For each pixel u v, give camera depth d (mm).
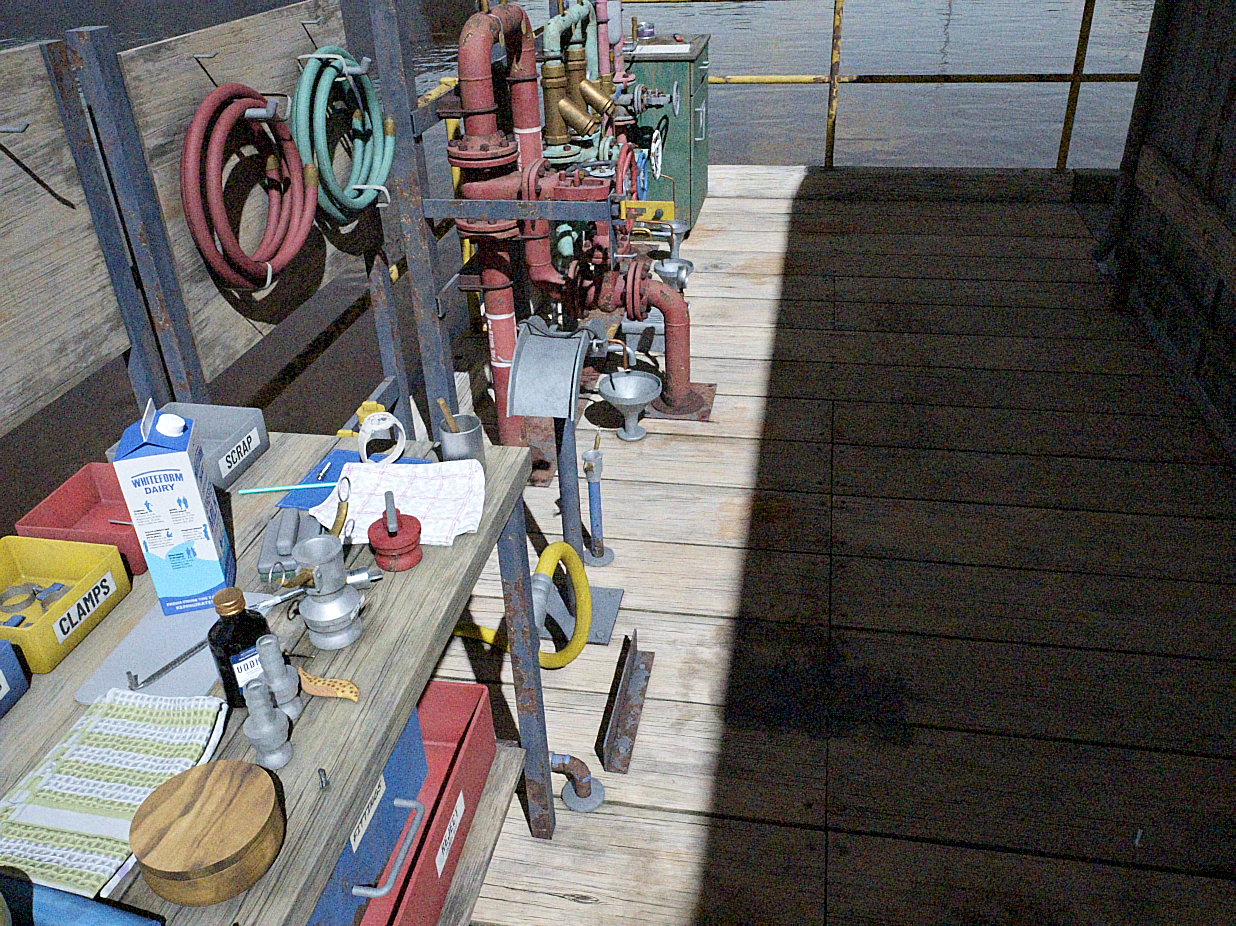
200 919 916
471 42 2690
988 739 2231
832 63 5431
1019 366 3816
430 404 3052
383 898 1644
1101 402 3545
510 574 1714
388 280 2609
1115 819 2036
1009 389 3657
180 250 1737
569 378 2176
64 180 1454
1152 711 2283
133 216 1643
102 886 926
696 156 5067
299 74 2094
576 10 3718
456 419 1560
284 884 944
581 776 2086
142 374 1643
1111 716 2275
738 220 5473
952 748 2213
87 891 915
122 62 1568
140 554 1365
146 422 1187
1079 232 5095
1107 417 3454
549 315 4420
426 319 2909
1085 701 2319
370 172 2342
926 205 5576
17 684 1167
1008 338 4034
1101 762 2163
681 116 4868
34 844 962
